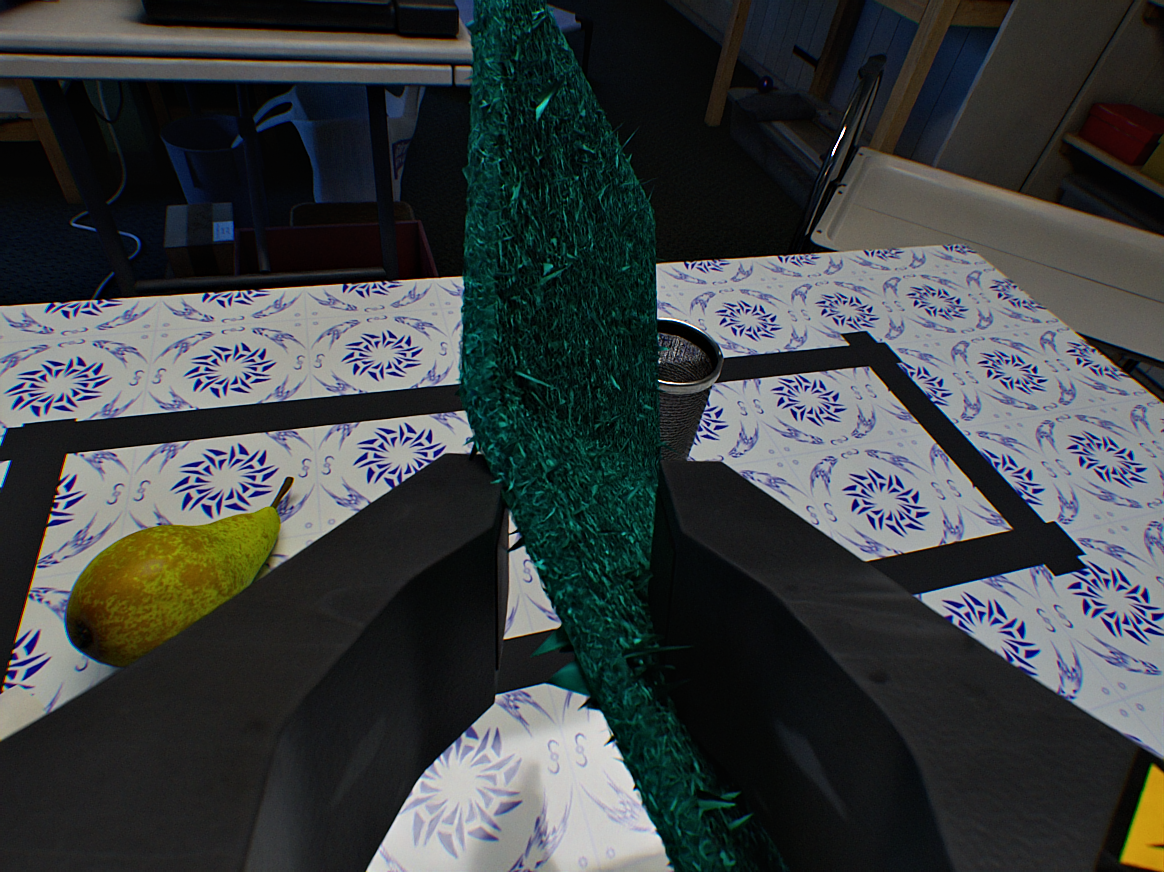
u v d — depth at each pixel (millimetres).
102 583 257
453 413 422
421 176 2139
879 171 1175
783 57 3006
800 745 64
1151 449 479
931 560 385
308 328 461
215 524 308
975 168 1954
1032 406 497
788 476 418
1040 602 374
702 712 80
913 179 1168
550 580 82
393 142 1657
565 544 83
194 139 1717
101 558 265
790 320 537
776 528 79
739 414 453
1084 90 1852
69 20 721
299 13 764
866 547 387
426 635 71
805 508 402
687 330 346
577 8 3660
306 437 394
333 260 1487
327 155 1598
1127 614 376
